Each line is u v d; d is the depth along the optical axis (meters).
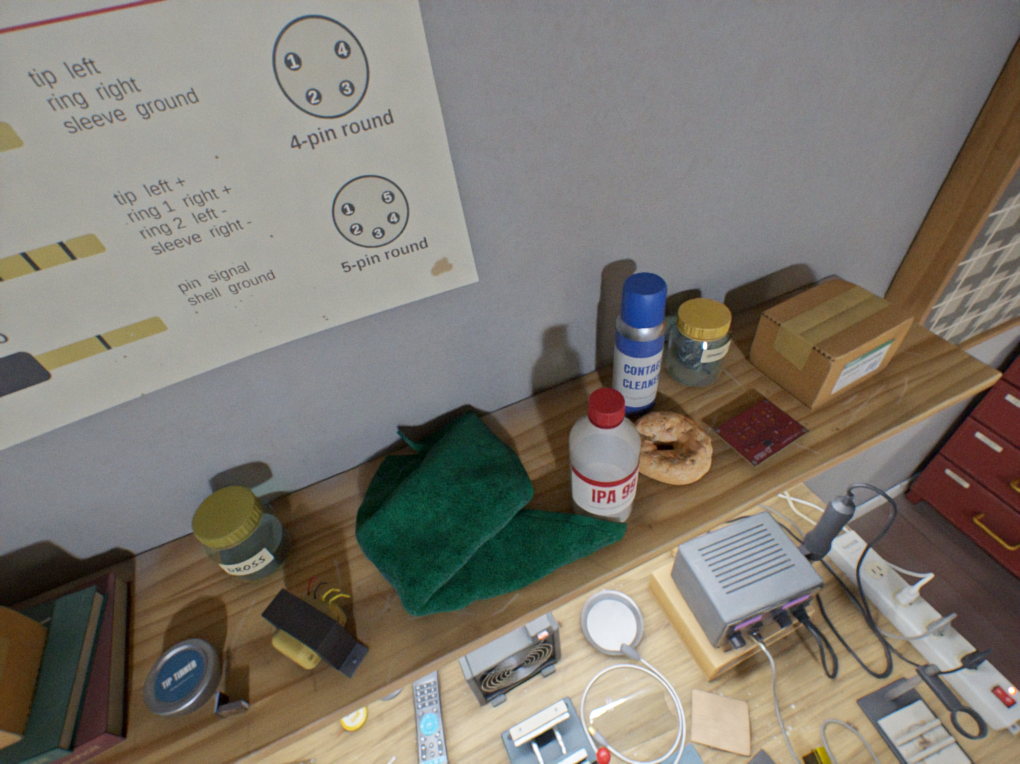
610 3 0.408
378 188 0.421
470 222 0.478
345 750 0.845
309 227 0.417
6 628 0.423
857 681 0.846
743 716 0.820
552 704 0.852
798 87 0.537
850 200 0.694
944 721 0.799
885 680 0.843
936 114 0.656
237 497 0.498
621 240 0.569
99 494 0.497
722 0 0.444
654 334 0.533
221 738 0.434
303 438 0.559
